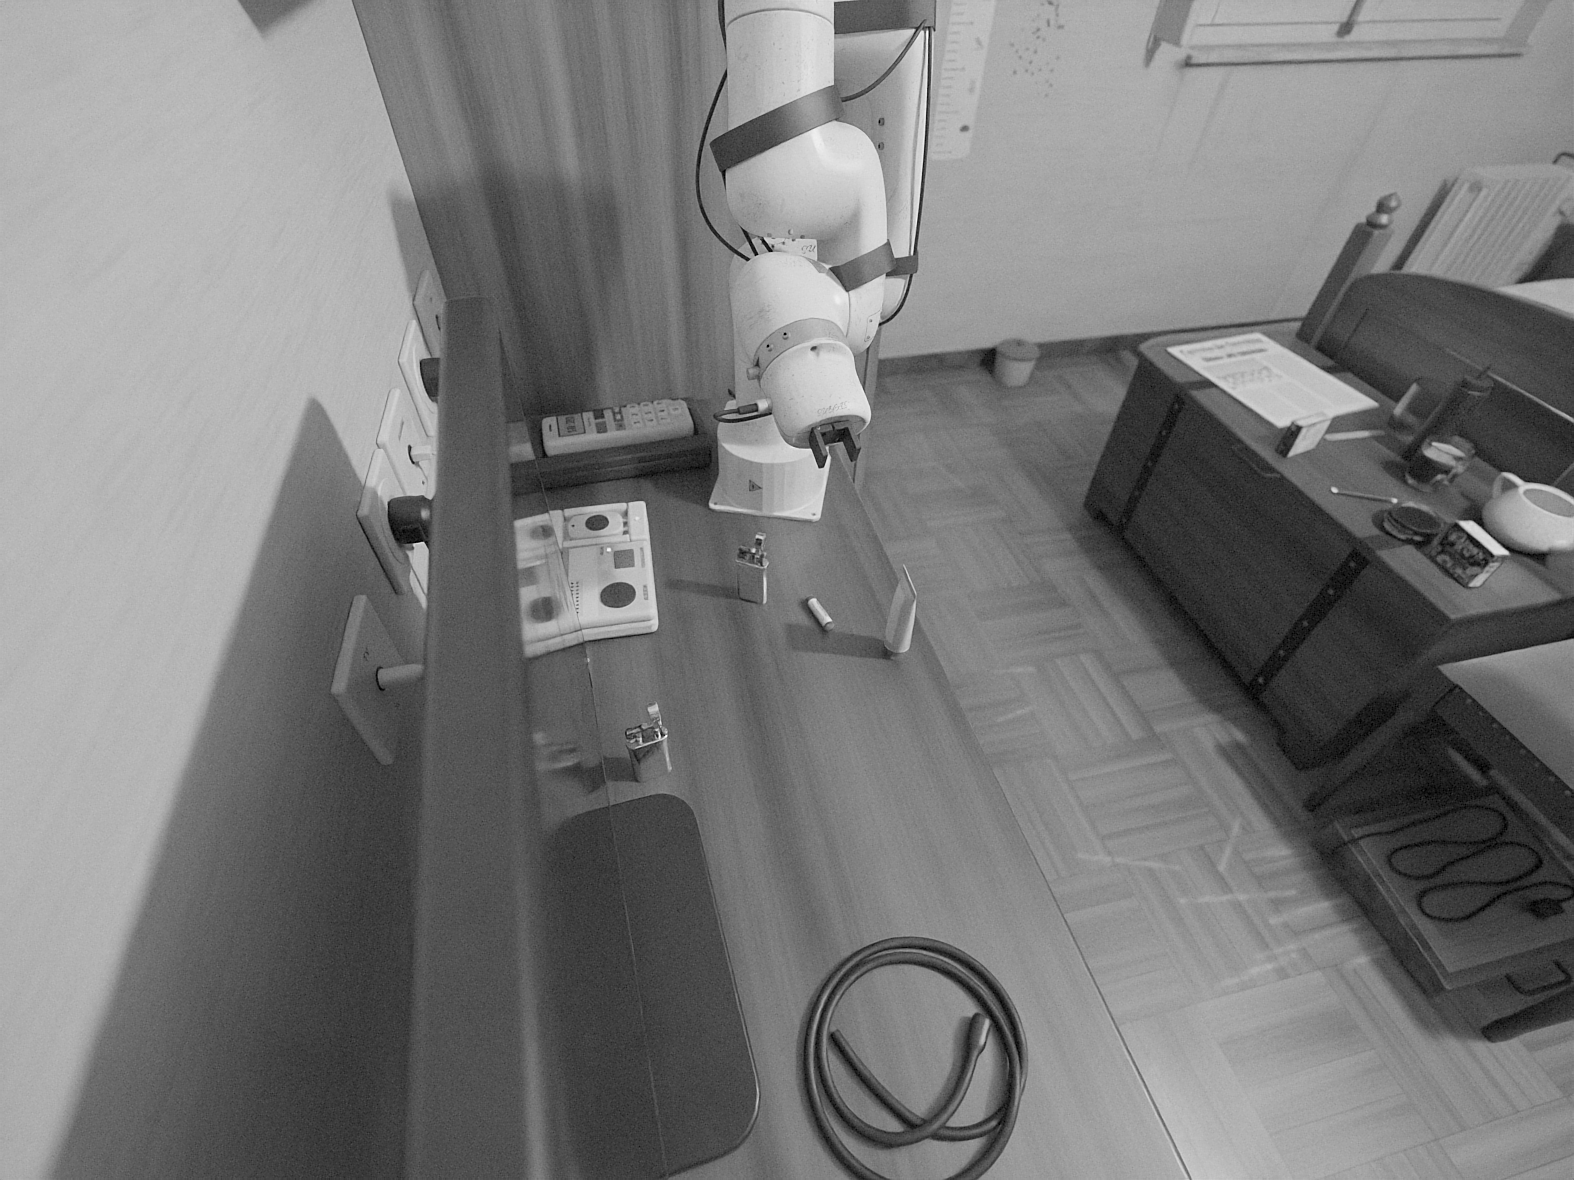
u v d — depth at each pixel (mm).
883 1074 461
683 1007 475
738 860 556
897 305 703
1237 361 1722
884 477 2187
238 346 385
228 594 341
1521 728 1063
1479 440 1501
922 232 2272
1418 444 1430
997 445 2314
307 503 436
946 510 2083
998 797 596
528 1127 147
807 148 530
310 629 416
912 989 495
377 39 709
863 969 497
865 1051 469
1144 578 1903
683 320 975
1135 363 2699
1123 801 1456
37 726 228
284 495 410
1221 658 1719
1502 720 1081
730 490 838
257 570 370
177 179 352
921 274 2369
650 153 829
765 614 733
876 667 688
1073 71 2046
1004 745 1542
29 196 258
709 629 718
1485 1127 1092
